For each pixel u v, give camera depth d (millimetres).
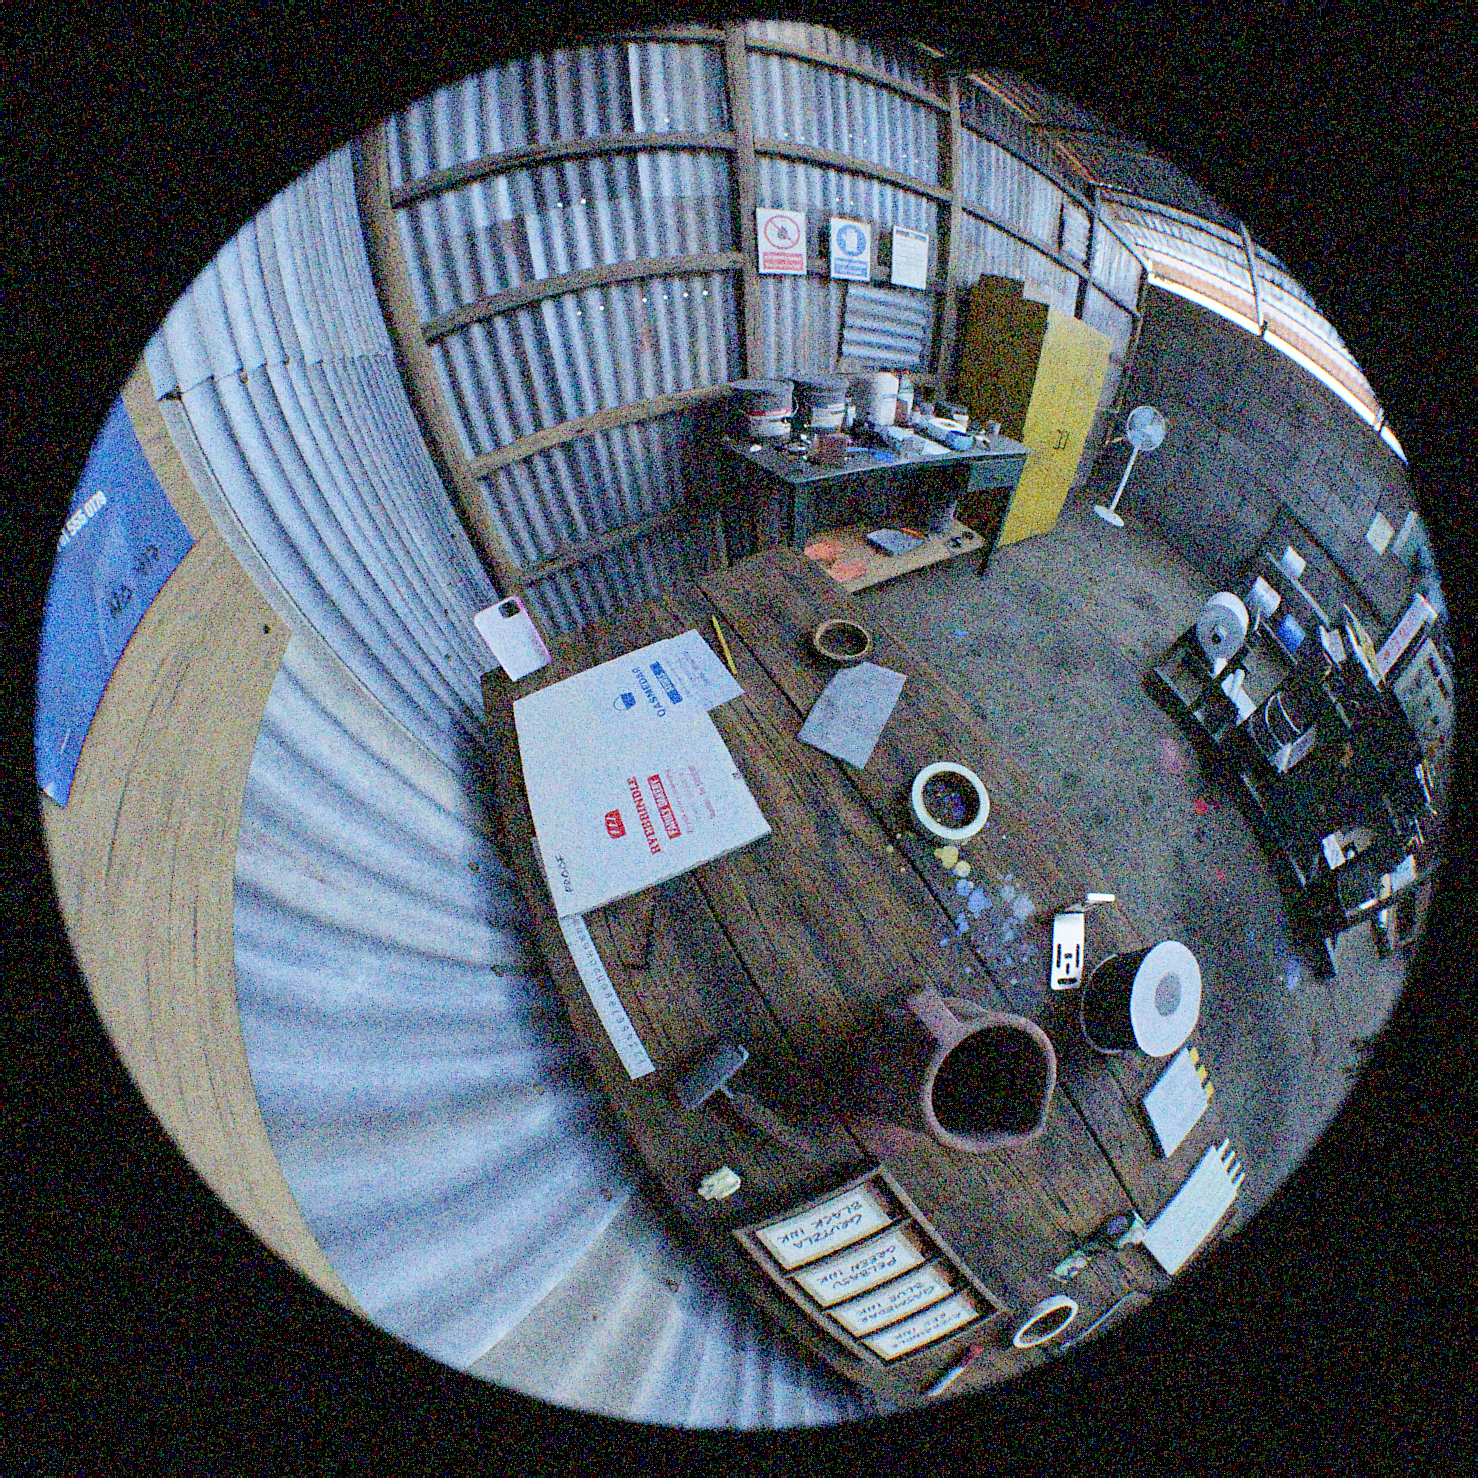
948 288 1150
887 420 1438
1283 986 588
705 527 1846
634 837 468
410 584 622
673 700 575
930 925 407
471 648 936
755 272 941
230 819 105
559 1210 193
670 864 449
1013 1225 172
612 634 680
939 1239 170
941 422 1389
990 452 1337
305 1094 89
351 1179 69
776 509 1940
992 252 1014
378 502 524
